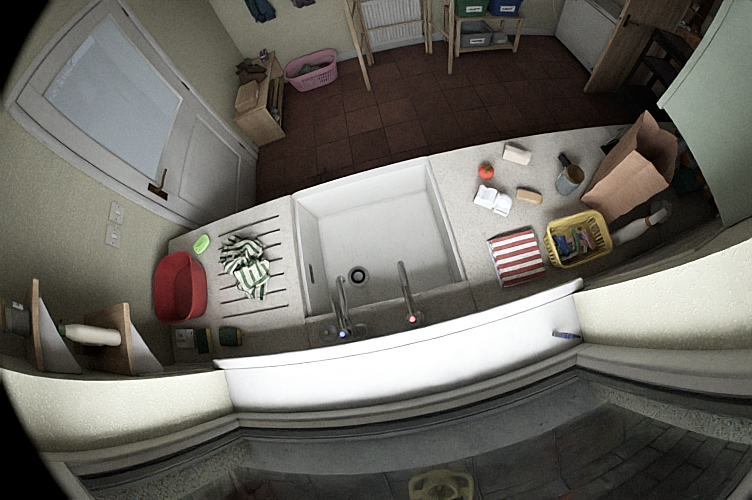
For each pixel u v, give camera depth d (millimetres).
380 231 1182
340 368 602
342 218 1215
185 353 821
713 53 165
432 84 2264
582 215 789
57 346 154
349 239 1183
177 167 1136
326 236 1196
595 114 2064
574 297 598
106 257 591
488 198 858
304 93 2384
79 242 451
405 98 2228
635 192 650
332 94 2332
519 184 924
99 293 518
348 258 1157
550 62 2312
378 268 1134
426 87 2256
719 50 147
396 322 819
